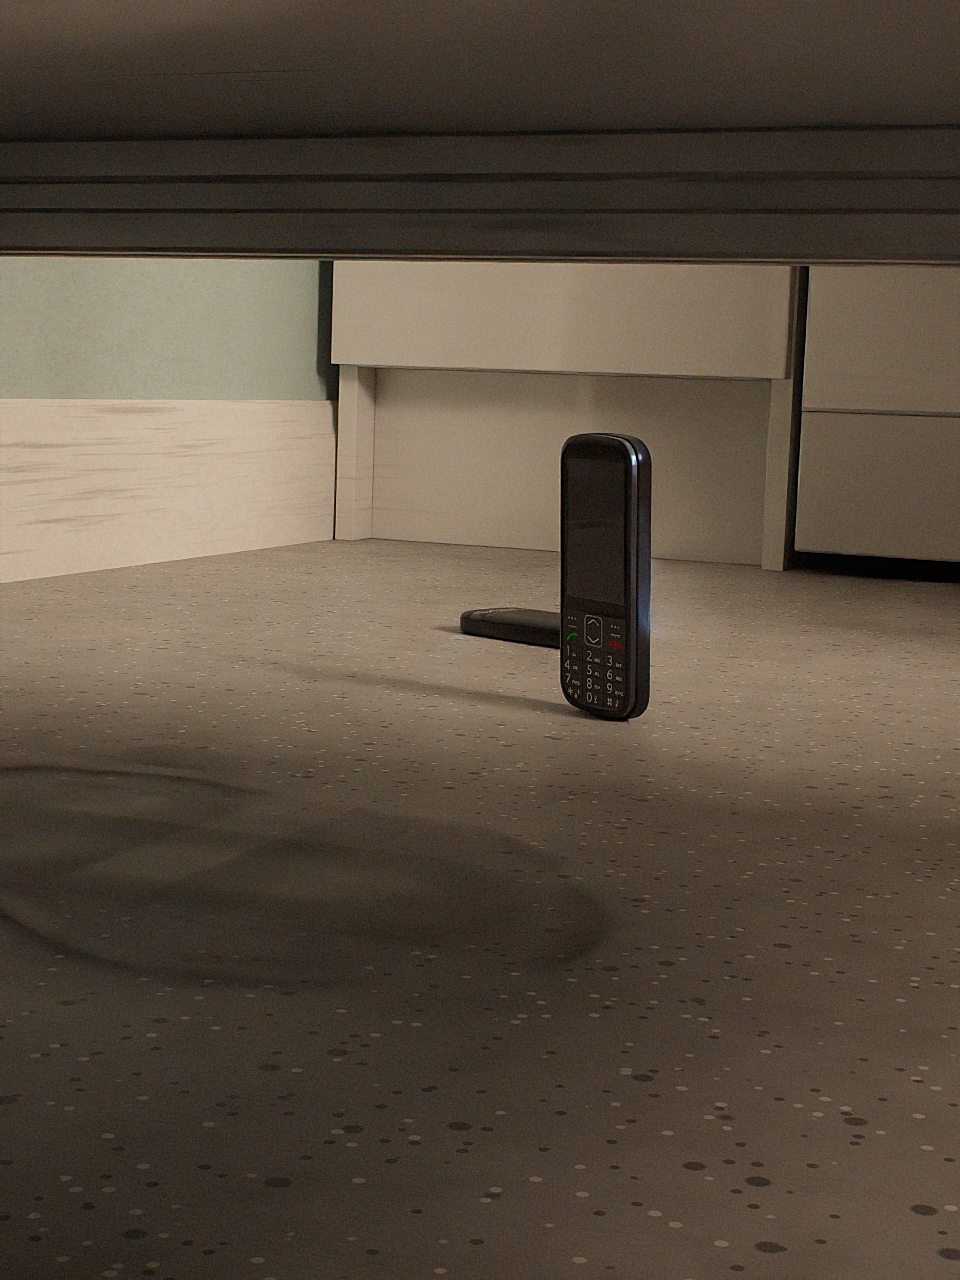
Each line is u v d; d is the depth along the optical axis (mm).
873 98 501
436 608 1270
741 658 1088
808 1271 337
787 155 562
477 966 504
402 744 802
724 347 1584
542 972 501
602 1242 345
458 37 432
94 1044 437
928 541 1540
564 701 922
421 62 469
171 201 649
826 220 560
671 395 1662
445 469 1749
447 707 894
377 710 880
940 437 1528
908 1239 351
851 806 713
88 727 815
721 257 574
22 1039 438
